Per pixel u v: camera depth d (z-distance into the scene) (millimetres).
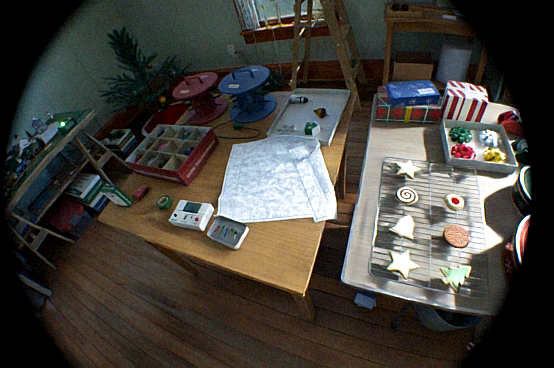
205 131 946
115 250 1696
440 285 444
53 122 1961
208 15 2311
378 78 2211
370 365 927
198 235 704
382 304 1069
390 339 969
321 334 1059
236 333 1152
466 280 433
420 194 562
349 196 1491
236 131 992
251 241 646
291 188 725
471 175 574
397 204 563
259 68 984
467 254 463
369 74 2216
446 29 1328
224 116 1093
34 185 2107
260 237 647
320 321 1096
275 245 621
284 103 1036
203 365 1086
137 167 915
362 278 498
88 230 1916
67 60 2172
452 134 668
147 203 851
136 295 1419
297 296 718
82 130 1773
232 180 811
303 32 1949
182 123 1155
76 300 1494
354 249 542
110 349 1226
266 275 577
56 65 2074
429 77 1694
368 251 531
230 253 639
